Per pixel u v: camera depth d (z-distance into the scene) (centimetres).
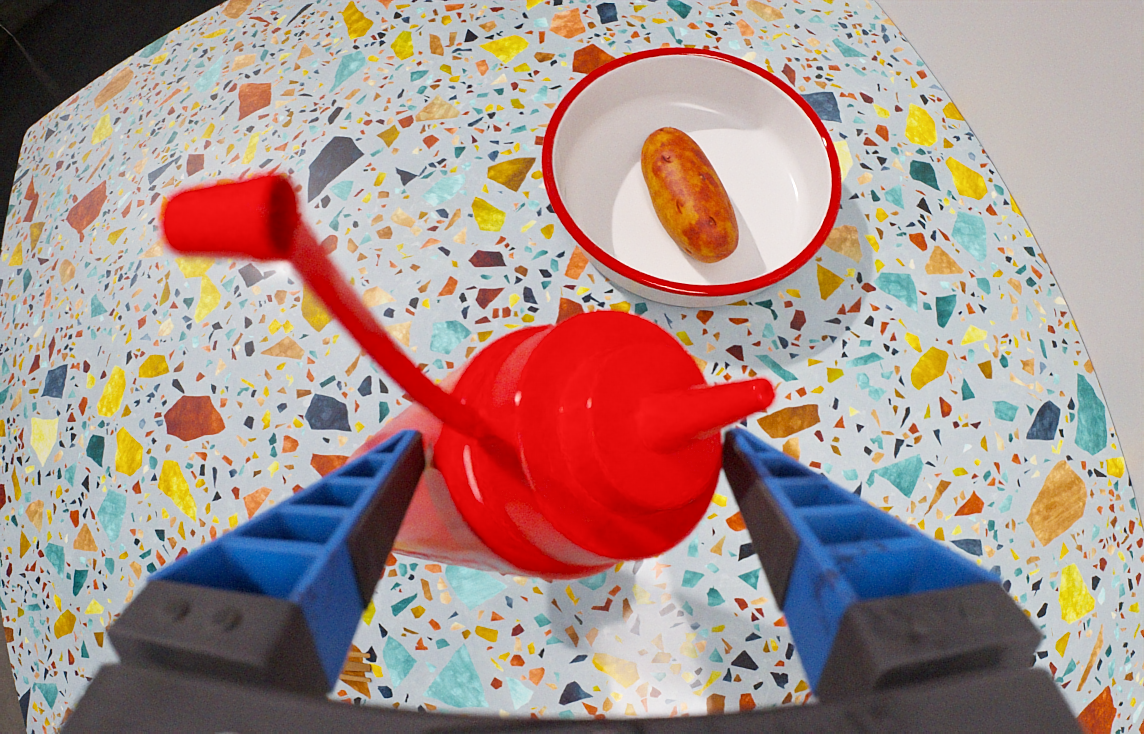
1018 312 40.9
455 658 39.7
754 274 44.3
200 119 56.5
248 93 56.3
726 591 38.9
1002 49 36.9
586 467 10.6
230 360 47.8
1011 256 42.2
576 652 39.0
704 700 37.1
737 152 47.2
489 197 48.7
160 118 57.8
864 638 6.1
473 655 39.7
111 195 55.8
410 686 39.5
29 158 61.5
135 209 54.4
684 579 39.4
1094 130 30.7
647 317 44.5
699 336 43.7
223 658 5.9
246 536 8.8
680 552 40.0
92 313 51.7
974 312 41.5
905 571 8.0
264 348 47.7
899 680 5.6
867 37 49.5
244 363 47.6
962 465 38.7
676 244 45.6
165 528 44.7
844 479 39.8
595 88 44.2
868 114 47.1
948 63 44.7
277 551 8.3
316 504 10.4
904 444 39.8
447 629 40.3
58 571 44.9
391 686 39.6
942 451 39.2
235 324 48.7
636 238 46.1
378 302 47.4
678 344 13.1
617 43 51.8
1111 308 34.9
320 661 7.4
